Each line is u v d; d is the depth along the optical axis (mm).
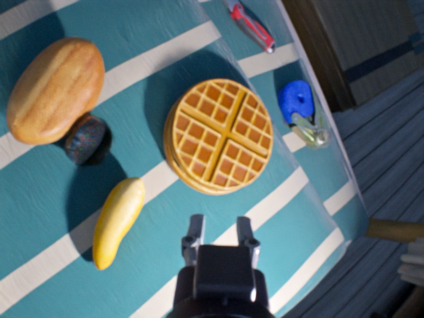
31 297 360
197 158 442
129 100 444
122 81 441
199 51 499
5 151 364
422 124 1759
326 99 913
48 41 397
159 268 443
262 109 499
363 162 1467
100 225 381
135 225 433
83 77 349
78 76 345
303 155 579
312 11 805
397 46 947
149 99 457
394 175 1579
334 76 847
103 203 416
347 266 1372
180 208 465
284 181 552
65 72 337
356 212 632
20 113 316
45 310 366
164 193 456
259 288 172
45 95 326
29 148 378
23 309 351
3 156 362
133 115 445
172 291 448
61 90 335
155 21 469
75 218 398
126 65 445
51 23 400
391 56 923
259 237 521
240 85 483
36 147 383
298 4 830
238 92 480
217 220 490
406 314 1377
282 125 563
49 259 377
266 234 528
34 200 376
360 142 1468
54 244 382
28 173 375
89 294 395
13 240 359
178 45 484
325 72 868
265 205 531
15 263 356
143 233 437
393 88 1642
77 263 393
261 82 551
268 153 496
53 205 387
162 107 465
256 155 486
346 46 826
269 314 150
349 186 632
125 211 385
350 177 637
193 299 152
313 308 1266
